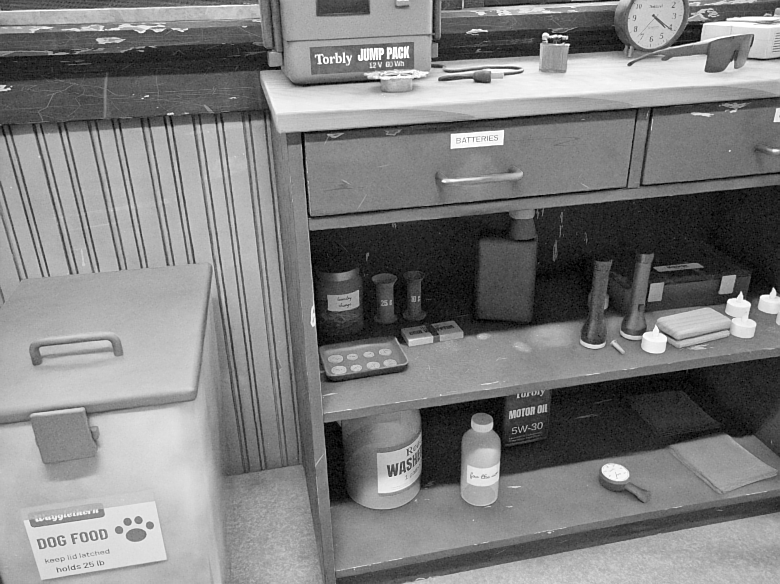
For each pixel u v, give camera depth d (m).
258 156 1.201
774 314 1.228
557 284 1.366
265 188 1.227
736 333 1.158
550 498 1.262
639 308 1.131
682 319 1.148
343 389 1.041
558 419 1.480
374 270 1.327
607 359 1.102
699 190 0.965
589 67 1.058
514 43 1.184
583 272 1.416
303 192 0.838
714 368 1.517
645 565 1.231
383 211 0.876
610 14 1.169
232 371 1.370
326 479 1.033
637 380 1.592
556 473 1.323
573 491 1.277
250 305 1.317
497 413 1.388
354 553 1.154
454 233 1.331
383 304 1.219
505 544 1.182
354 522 1.218
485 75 0.939
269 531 1.325
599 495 1.266
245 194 1.224
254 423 1.432
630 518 1.222
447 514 1.230
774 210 1.294
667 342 1.147
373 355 1.120
